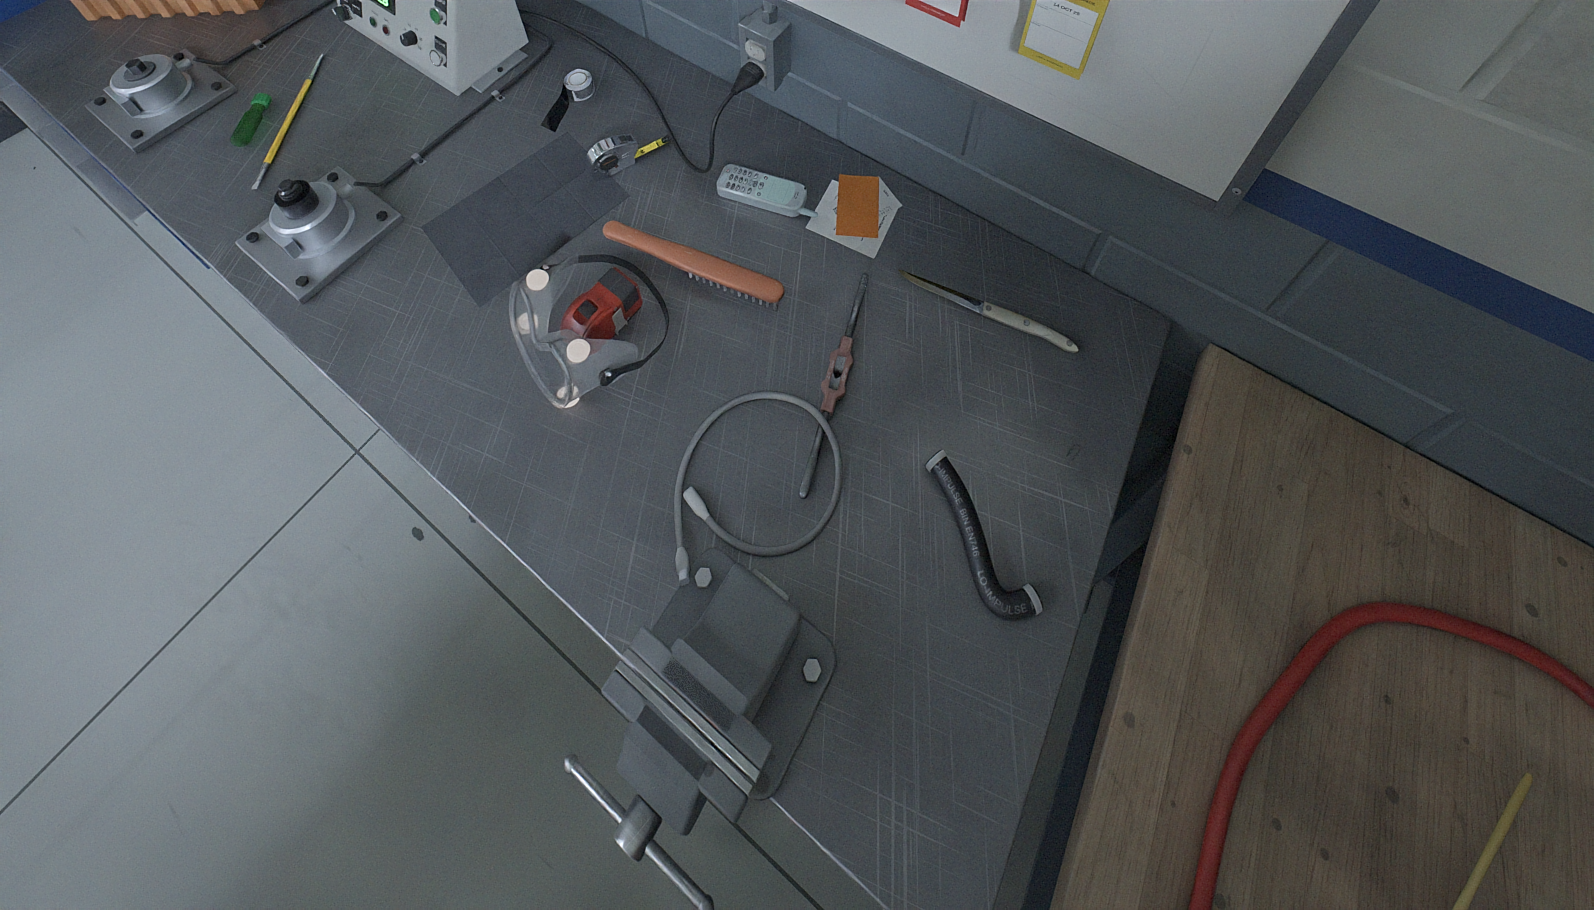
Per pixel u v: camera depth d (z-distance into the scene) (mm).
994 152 1036
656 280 1044
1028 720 733
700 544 827
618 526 837
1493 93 642
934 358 980
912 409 934
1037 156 994
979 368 973
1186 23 735
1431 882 666
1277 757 720
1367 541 849
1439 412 870
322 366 948
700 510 839
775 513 850
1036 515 857
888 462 891
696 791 605
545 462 879
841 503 859
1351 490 886
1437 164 705
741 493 863
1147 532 1218
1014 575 816
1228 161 801
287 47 1332
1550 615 806
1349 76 703
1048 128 913
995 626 784
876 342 992
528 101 1263
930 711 736
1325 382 942
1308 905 654
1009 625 785
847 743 718
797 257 1076
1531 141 648
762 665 698
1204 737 729
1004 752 717
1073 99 870
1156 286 1012
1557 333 735
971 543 817
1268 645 781
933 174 1141
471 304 1011
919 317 1018
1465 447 879
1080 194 991
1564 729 741
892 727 727
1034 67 875
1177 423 1169
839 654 764
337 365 949
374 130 1210
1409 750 727
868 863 663
